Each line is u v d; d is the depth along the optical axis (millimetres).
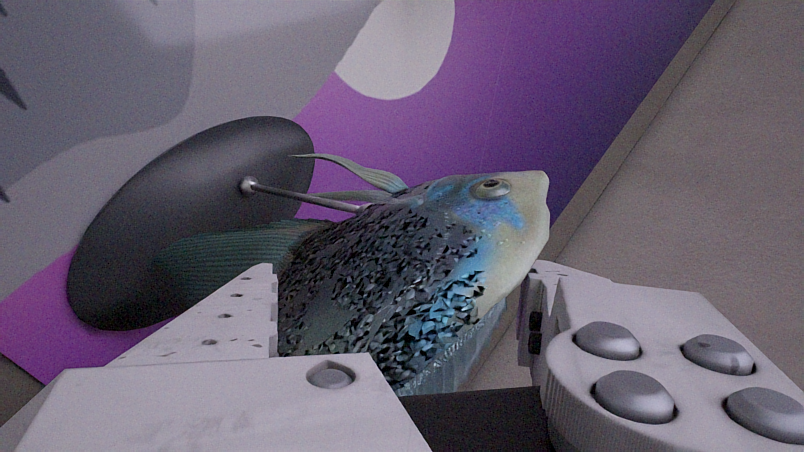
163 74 176
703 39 443
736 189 349
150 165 175
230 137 191
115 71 167
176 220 182
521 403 56
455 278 105
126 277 174
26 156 155
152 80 174
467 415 53
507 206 115
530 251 108
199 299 147
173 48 177
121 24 166
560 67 317
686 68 432
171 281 184
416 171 255
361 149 232
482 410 54
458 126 269
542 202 117
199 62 183
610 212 382
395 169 246
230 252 161
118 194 170
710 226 337
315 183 220
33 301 162
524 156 307
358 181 233
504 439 50
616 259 350
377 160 239
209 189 188
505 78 287
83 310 168
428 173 260
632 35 366
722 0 457
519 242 108
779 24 455
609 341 51
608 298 66
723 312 292
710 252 323
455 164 271
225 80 190
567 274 116
